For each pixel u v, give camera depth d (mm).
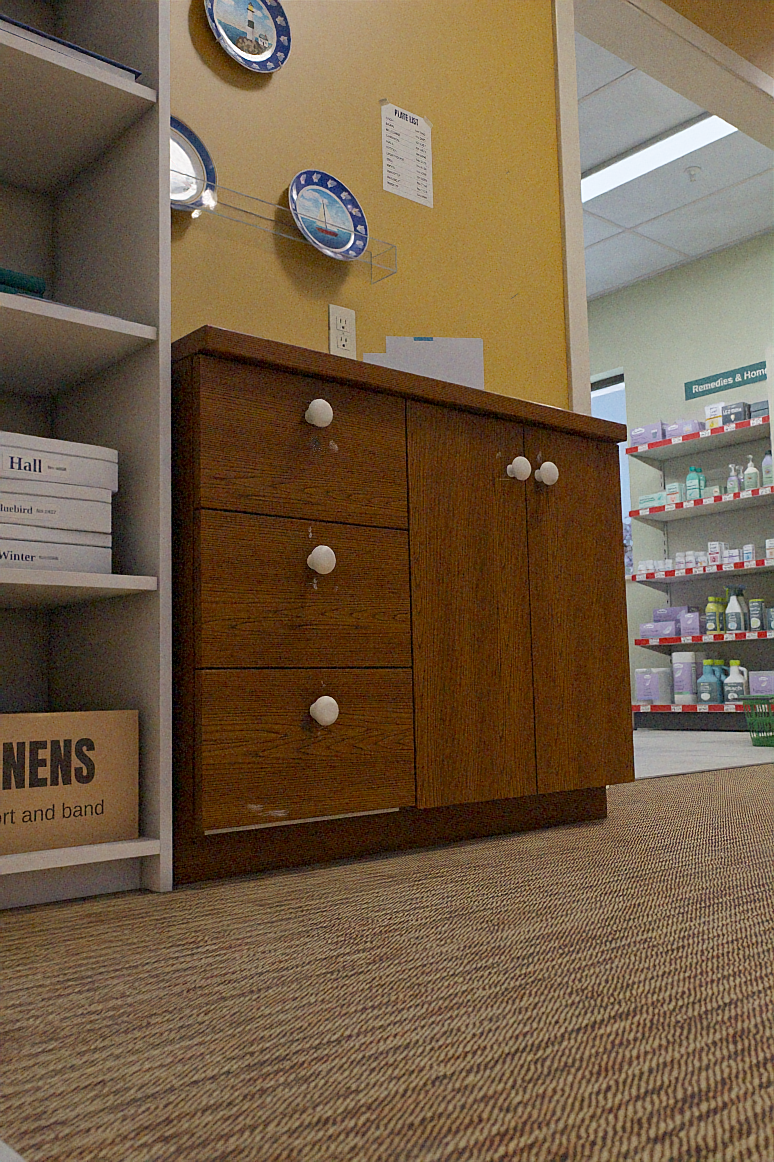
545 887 1334
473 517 1751
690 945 1021
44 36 1385
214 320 1977
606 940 1050
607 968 946
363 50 2299
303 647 1498
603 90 4387
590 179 5064
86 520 1377
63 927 1169
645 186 5250
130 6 1561
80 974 969
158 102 1476
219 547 1423
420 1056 731
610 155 4934
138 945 1076
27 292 1486
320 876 1452
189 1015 837
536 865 1499
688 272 6225
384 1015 825
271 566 1475
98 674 1533
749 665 5720
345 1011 838
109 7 1619
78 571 1368
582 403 2660
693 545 6026
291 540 1502
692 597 6014
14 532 1315
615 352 6610
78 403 1634
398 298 2296
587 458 1967
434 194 2402
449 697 1676
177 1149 591
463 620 1713
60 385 1641
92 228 1627
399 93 2359
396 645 1613
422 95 2407
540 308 2612
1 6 1730
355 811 1531
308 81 2186
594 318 6752
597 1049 736
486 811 1805
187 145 1964
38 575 1302
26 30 1370
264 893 1339
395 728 1596
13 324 1369
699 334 6146
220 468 1436
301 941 1076
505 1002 851
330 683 1523
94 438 1583
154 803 1385
